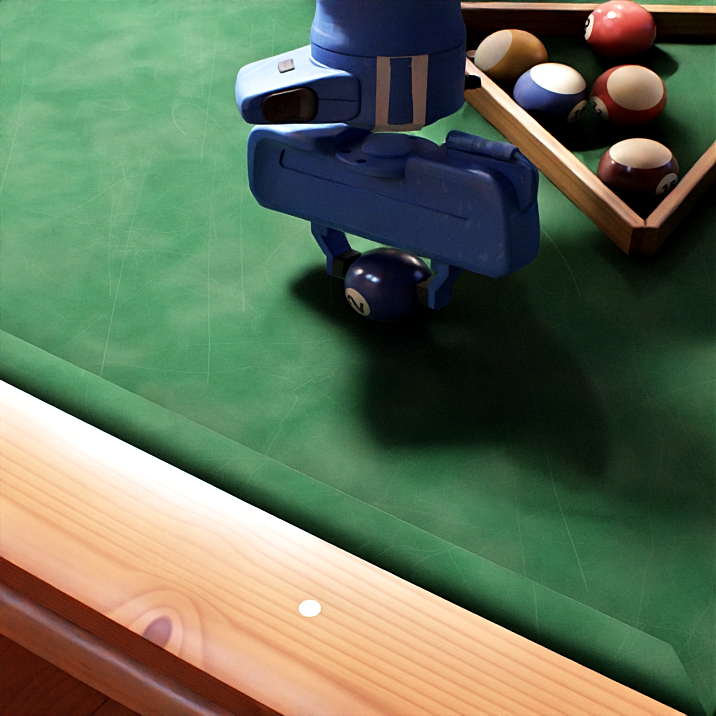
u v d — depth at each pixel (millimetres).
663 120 1013
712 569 726
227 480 731
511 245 754
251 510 712
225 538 700
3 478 734
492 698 628
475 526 753
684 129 1004
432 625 658
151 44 1114
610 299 877
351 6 705
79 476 733
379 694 632
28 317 887
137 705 869
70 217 958
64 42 1122
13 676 1507
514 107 980
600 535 745
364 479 780
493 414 811
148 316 883
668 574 725
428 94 733
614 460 783
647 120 978
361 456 792
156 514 712
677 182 918
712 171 933
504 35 1008
